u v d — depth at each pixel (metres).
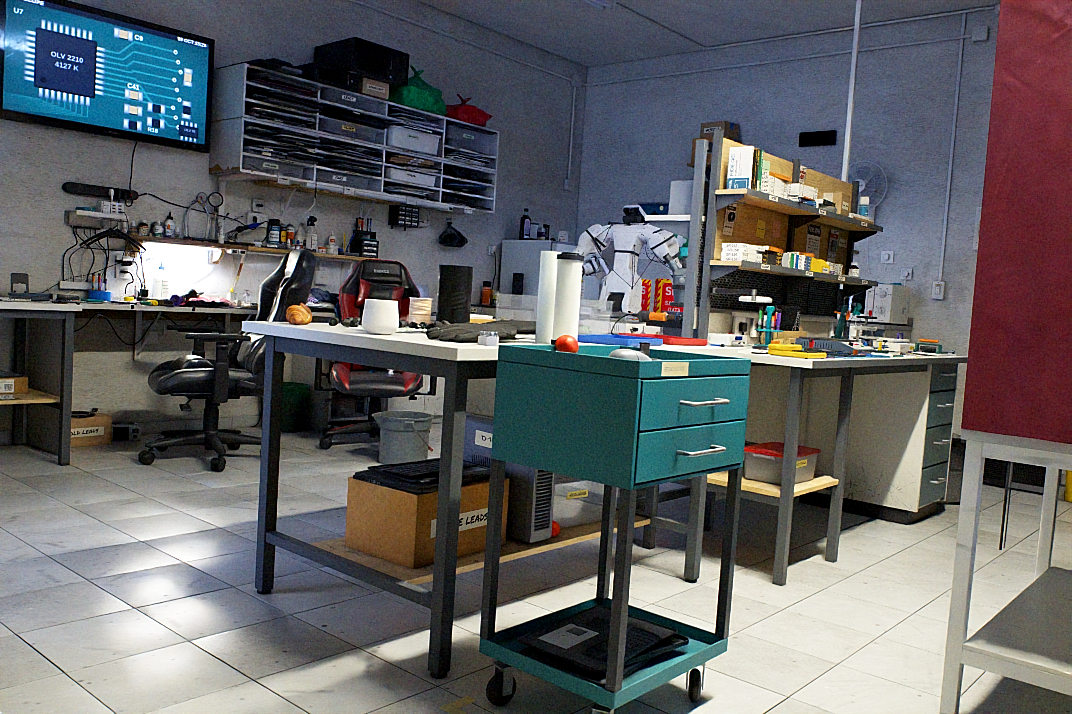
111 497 3.635
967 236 5.775
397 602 2.646
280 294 4.412
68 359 4.126
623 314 4.048
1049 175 1.837
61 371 4.135
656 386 1.788
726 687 2.203
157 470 4.189
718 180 3.582
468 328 2.291
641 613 2.289
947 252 5.856
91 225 4.767
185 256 5.183
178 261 5.153
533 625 2.165
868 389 4.201
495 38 6.910
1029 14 1.855
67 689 1.955
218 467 4.232
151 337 5.048
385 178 5.809
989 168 1.907
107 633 2.272
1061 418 1.816
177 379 4.198
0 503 3.427
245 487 3.970
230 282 5.413
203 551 3.006
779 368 4.117
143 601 2.511
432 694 2.057
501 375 1.978
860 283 4.424
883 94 6.121
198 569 2.825
